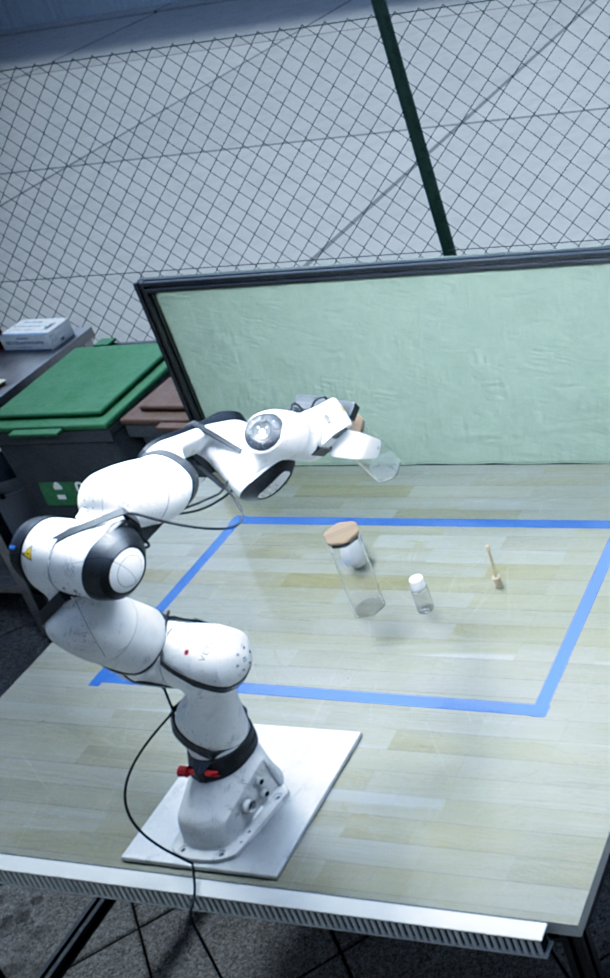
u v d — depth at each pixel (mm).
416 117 4137
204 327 3224
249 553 3030
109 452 3729
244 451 2216
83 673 2739
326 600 2797
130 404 3753
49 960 2790
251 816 2226
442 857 2091
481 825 2135
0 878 2294
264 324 3165
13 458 3852
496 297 2926
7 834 2346
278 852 2159
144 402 3680
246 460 2218
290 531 3080
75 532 1898
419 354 3068
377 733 2386
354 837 2168
